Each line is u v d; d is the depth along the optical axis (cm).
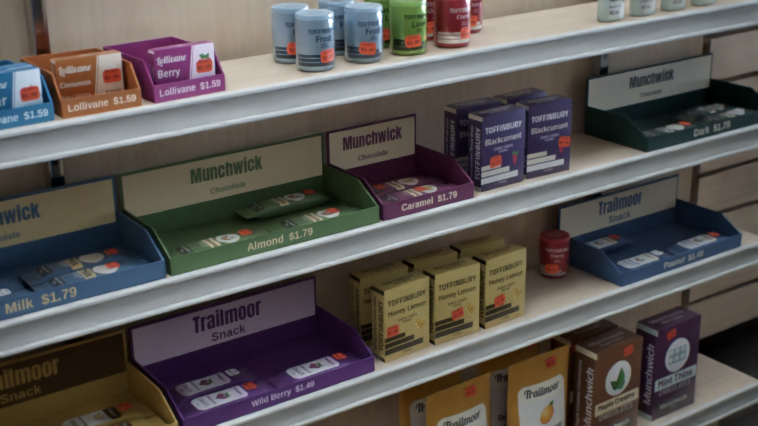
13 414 131.5
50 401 133.7
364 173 148.8
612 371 169.0
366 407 164.9
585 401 169.9
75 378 134.7
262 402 134.6
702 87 181.7
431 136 158.0
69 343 133.8
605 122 165.8
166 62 117.2
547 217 175.1
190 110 118.6
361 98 129.4
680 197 191.6
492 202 146.1
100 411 131.5
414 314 145.9
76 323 117.9
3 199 122.7
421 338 147.8
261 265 128.8
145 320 140.6
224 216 138.7
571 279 168.3
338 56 135.6
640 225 184.3
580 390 170.3
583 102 172.8
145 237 124.7
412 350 147.4
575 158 158.9
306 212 140.0
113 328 138.4
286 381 138.5
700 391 186.1
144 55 127.0
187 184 134.6
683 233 183.7
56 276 120.6
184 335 141.5
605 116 165.6
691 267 171.9
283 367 144.0
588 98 168.0
